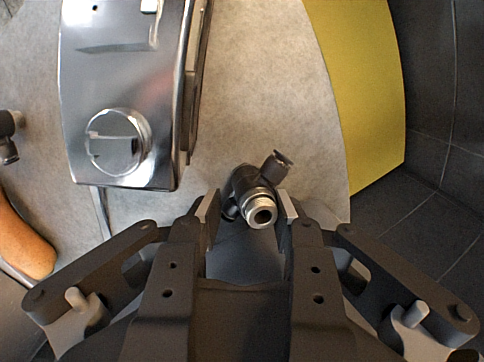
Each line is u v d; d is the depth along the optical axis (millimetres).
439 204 327
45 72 68
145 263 68
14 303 126
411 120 385
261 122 111
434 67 228
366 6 230
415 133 390
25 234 101
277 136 117
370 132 393
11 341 96
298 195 144
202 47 63
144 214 133
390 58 295
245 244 137
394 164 461
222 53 88
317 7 239
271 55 91
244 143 117
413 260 285
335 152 129
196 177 124
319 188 144
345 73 314
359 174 455
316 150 126
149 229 66
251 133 114
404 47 277
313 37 86
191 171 121
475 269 165
